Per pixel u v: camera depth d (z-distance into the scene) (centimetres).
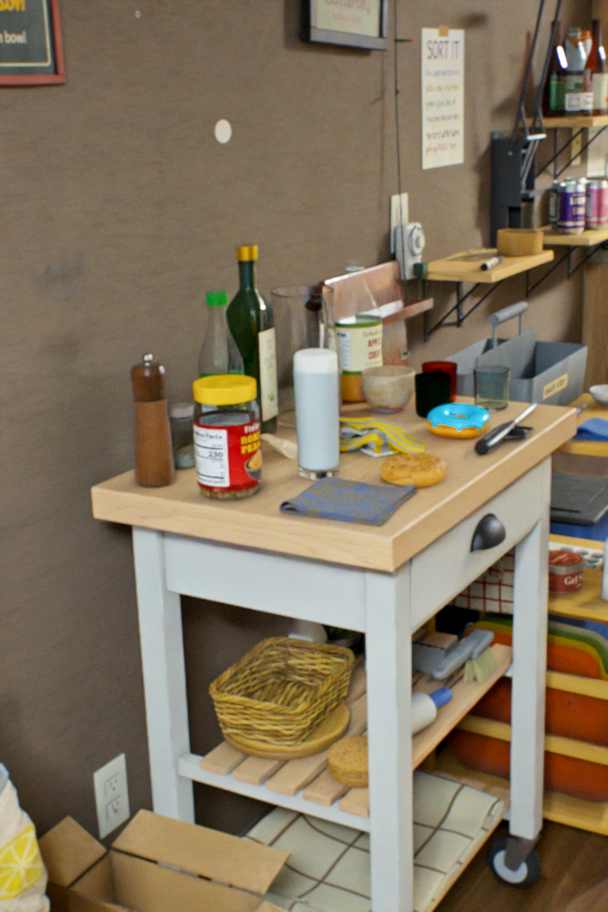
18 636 170.4
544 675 211.4
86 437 177.9
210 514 160.2
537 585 203.5
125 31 174.7
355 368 208.2
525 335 238.1
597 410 231.2
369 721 162.7
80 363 174.8
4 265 159.8
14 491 166.4
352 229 238.4
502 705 235.4
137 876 177.7
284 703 190.2
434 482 165.1
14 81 155.9
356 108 234.2
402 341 254.7
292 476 171.5
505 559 222.2
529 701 210.0
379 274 245.2
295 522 153.8
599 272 359.9
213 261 199.8
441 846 203.0
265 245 212.6
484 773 247.2
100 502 169.5
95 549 182.6
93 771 188.5
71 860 174.7
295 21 212.4
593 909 217.5
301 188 220.5
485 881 226.0
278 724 177.2
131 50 176.3
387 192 249.1
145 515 166.0
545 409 201.8
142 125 180.4
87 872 174.8
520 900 220.5
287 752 180.0
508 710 235.1
